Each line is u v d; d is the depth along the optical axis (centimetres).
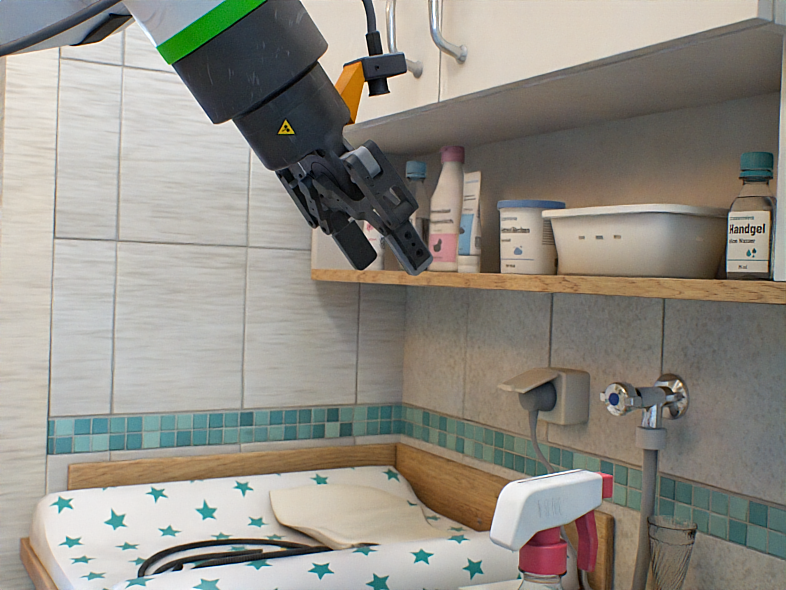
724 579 100.6
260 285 147.9
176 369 141.7
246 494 135.5
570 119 115.4
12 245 130.4
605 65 86.5
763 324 97.1
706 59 82.4
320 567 99.8
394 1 109.6
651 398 104.5
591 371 119.6
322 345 153.4
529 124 120.2
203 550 119.1
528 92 99.6
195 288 142.8
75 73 133.5
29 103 131.0
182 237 141.7
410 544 107.5
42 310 132.5
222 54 61.8
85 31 71.0
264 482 138.8
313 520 127.9
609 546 114.4
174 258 141.2
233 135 145.2
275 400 149.6
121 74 136.8
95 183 135.2
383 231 66.8
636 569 107.6
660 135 108.6
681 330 106.8
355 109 69.5
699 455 104.0
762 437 96.9
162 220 140.1
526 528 61.6
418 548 106.9
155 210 139.6
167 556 116.2
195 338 143.0
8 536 131.1
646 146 110.4
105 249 136.2
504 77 96.9
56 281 133.0
